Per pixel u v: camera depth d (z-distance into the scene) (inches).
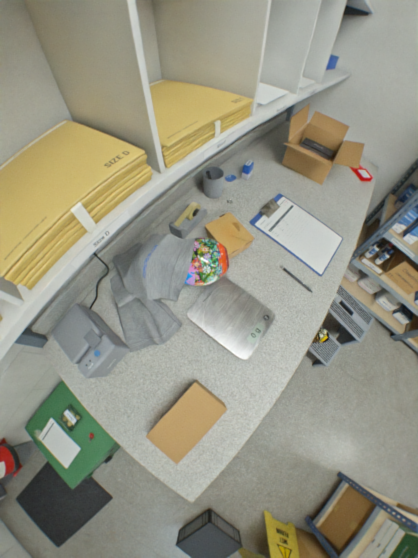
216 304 23.15
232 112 10.88
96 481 36.84
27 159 8.40
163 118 9.97
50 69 7.40
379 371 50.39
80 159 7.91
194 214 27.11
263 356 21.38
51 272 7.36
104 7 3.32
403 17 12.66
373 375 50.03
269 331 22.56
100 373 17.81
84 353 16.85
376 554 13.15
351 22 18.93
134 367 20.63
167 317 21.59
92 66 5.90
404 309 49.42
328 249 27.15
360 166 35.79
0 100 6.33
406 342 50.47
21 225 6.30
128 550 27.27
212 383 20.16
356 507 25.60
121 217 8.79
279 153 36.83
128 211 8.96
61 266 7.49
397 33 15.55
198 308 22.93
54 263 7.47
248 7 6.50
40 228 6.21
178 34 9.78
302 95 16.17
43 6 3.59
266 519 31.54
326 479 37.69
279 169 34.50
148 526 31.93
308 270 25.88
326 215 30.10
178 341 22.01
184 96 11.54
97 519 31.19
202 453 16.92
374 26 17.10
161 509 34.78
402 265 38.67
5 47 4.55
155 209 27.55
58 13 3.84
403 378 48.62
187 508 35.29
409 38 14.85
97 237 8.23
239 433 17.88
